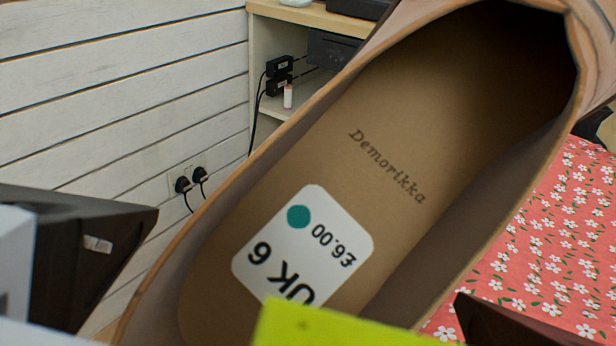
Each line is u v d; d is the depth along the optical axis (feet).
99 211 0.282
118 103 3.219
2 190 0.253
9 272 0.180
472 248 0.356
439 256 0.404
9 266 0.179
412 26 0.342
